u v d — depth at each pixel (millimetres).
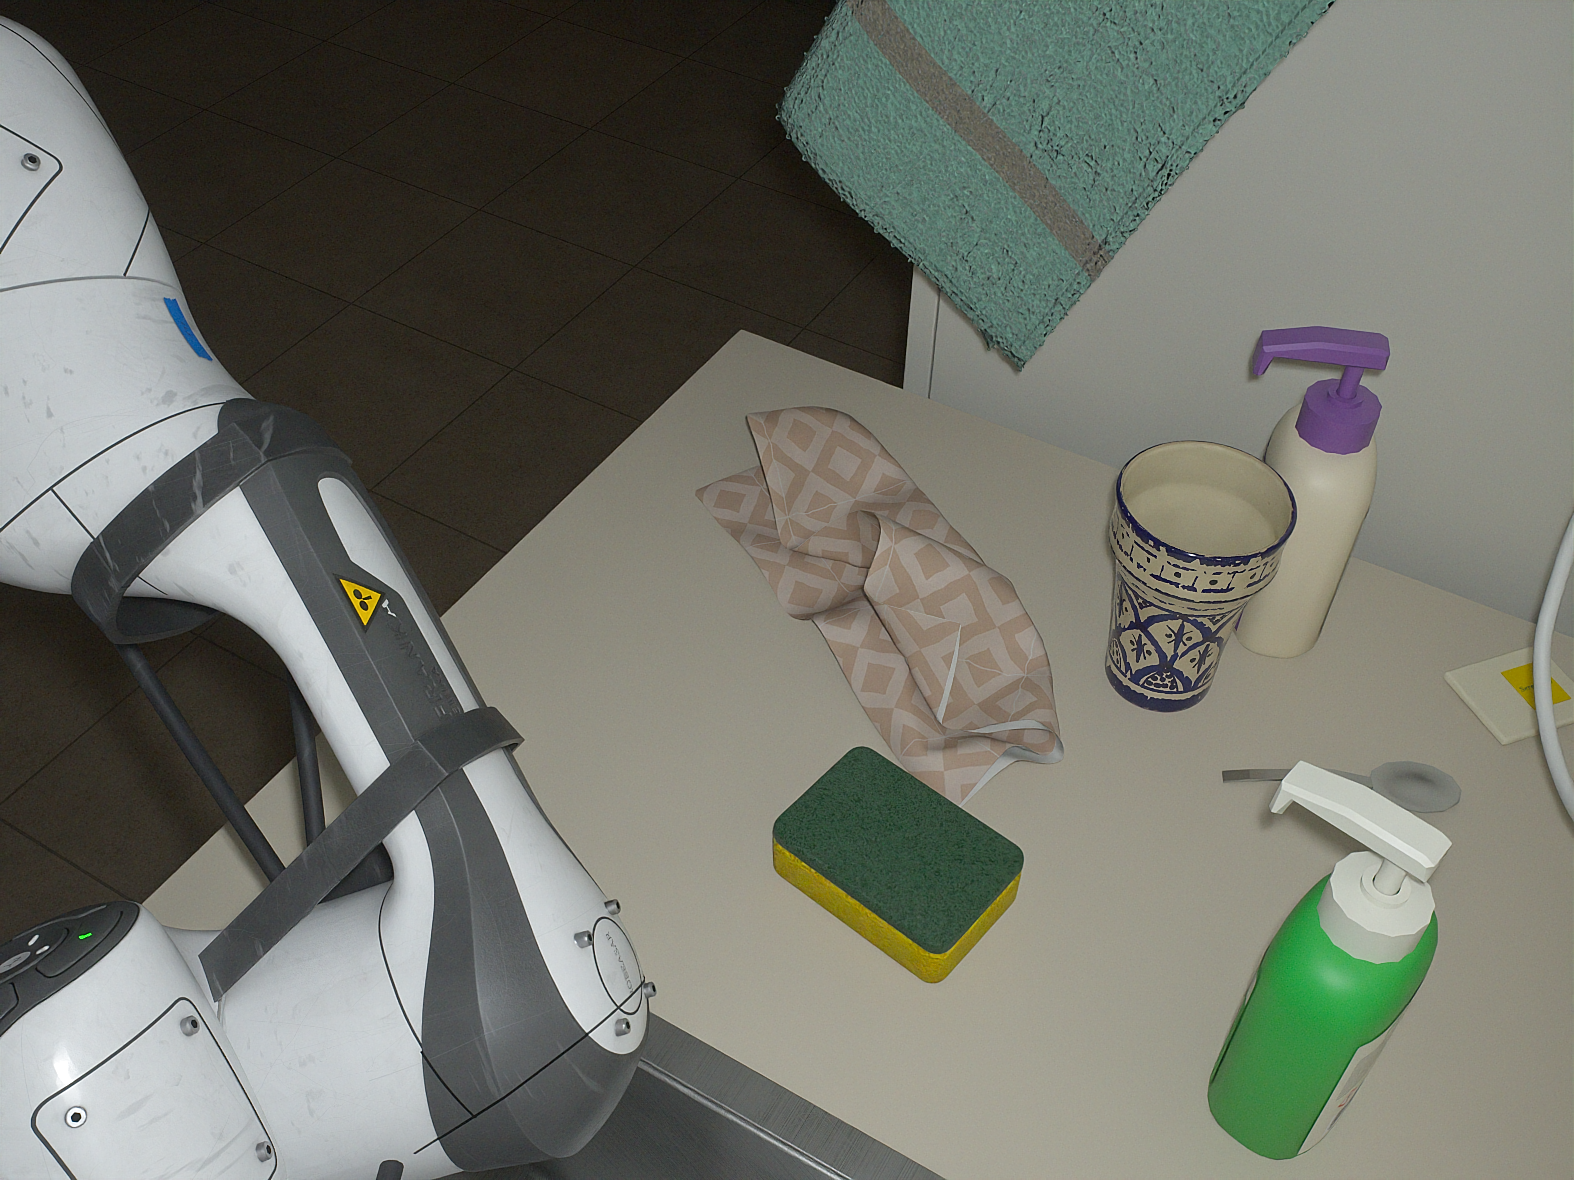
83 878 1748
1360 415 701
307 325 2475
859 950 667
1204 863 701
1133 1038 640
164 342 497
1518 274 732
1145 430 904
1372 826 502
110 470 470
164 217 2687
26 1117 392
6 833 1789
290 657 476
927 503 839
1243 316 823
